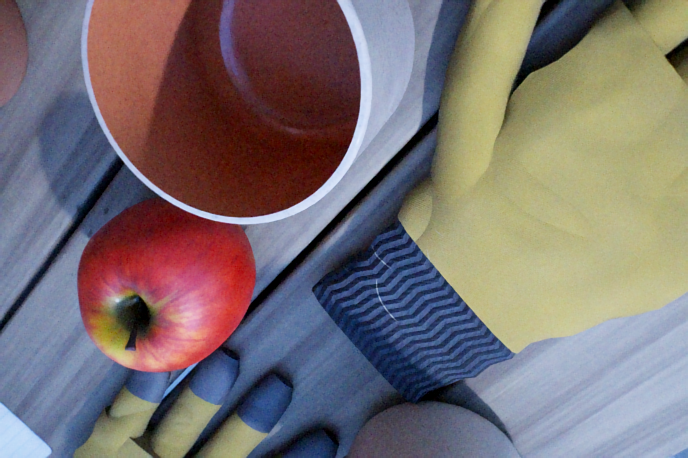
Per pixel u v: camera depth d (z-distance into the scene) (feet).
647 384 0.891
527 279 0.807
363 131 0.571
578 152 0.736
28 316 1.101
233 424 1.048
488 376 0.943
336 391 1.016
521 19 0.711
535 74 0.730
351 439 1.046
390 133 0.837
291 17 0.806
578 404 0.927
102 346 0.825
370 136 0.626
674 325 0.850
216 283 0.800
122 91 0.659
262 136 0.849
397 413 0.942
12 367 1.155
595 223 0.762
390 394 0.995
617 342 0.877
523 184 0.764
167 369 0.841
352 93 0.825
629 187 0.740
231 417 1.052
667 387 0.886
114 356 0.828
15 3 0.884
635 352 0.877
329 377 1.009
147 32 0.695
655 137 0.715
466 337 0.868
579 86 0.716
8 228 1.039
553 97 0.725
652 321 0.855
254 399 1.023
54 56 0.905
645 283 0.783
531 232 0.783
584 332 0.882
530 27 0.720
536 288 0.810
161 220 0.796
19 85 0.923
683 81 0.691
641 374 0.887
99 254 0.797
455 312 0.855
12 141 0.974
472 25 0.723
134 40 0.674
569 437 0.951
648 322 0.857
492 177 0.772
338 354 0.989
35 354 1.131
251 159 0.783
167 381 1.059
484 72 0.733
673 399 0.891
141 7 0.667
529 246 0.790
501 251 0.801
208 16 0.814
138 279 0.777
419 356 0.899
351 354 0.983
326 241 0.921
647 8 0.683
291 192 0.681
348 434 1.043
